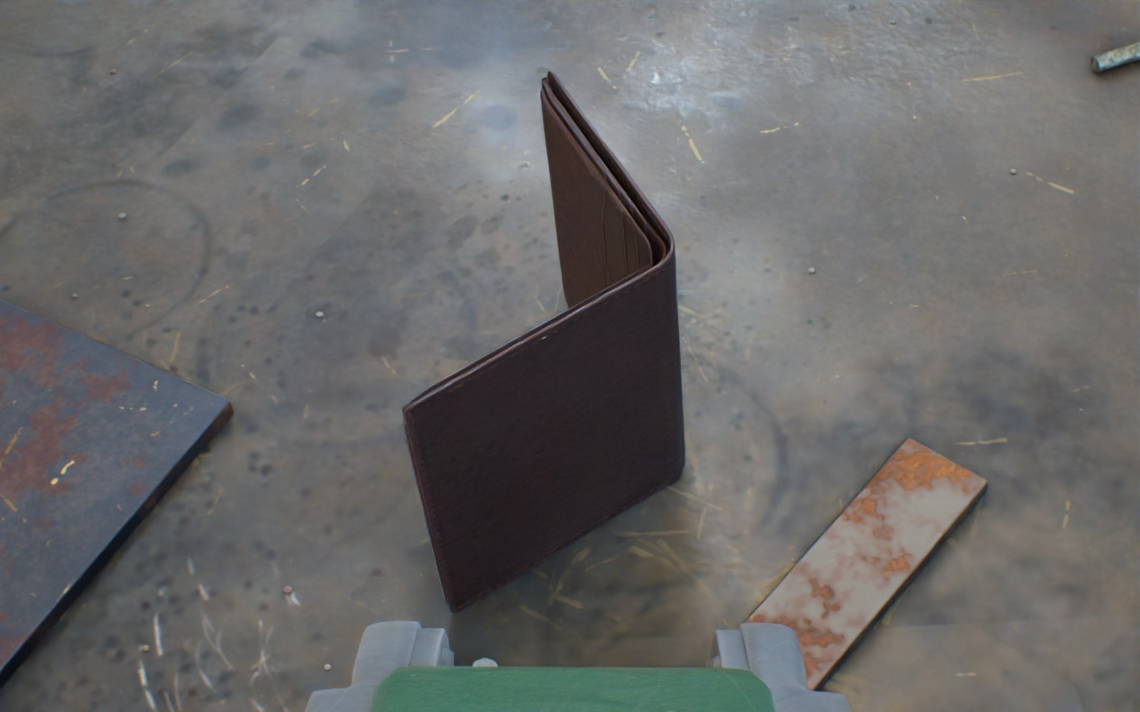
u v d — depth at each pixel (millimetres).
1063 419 487
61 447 500
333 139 583
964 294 519
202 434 500
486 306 531
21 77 618
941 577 458
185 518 488
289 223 560
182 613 468
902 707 434
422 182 567
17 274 555
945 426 489
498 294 533
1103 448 480
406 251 548
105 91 609
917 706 434
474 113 586
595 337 423
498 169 568
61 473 494
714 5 613
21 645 458
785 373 505
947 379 499
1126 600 448
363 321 530
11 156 591
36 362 522
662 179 560
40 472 495
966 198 544
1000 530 465
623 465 464
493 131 580
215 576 475
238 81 606
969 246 531
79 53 624
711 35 603
